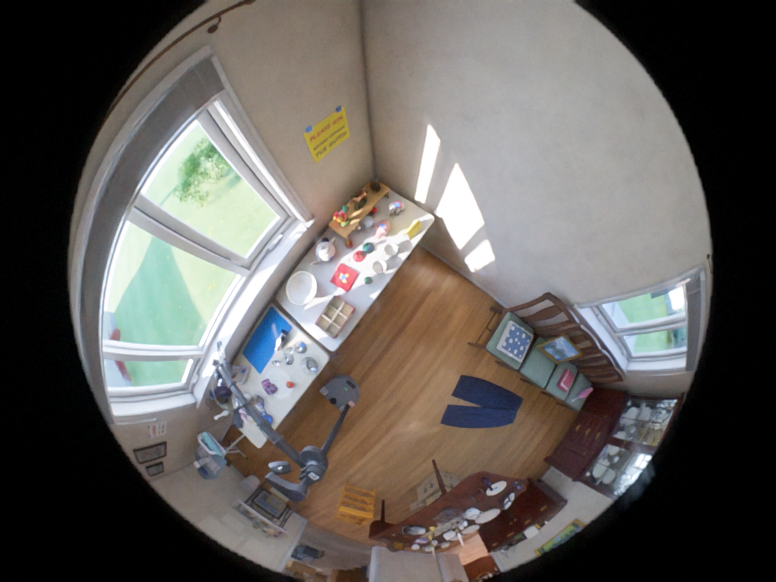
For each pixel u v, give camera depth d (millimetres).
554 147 503
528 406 1666
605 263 645
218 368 704
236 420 984
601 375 1079
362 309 1287
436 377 1825
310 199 1099
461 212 1291
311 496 1285
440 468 1490
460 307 2015
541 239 946
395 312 2005
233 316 1030
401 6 271
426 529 664
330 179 1138
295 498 387
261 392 1105
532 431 1548
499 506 703
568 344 1193
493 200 1002
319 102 661
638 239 380
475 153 821
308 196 1066
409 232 1353
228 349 1075
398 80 671
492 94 501
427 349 1905
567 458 994
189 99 188
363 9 314
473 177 965
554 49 168
